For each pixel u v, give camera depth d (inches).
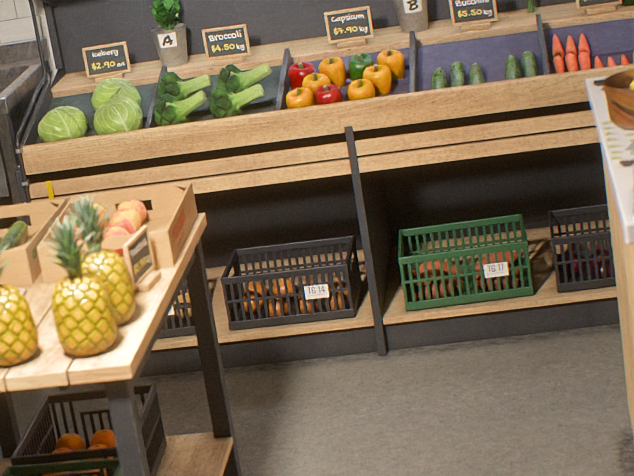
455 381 196.11
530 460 172.69
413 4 216.95
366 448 183.71
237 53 221.15
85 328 136.99
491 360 199.84
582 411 181.19
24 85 222.24
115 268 142.50
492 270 204.42
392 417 190.09
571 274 206.98
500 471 171.77
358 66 205.85
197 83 210.77
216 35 221.20
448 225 214.91
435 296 207.46
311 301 210.08
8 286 139.39
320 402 198.22
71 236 136.76
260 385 206.79
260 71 208.62
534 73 197.41
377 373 203.12
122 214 166.98
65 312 137.04
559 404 184.15
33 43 235.60
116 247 157.37
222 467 169.14
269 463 185.02
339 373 205.48
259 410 199.53
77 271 137.70
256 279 210.78
